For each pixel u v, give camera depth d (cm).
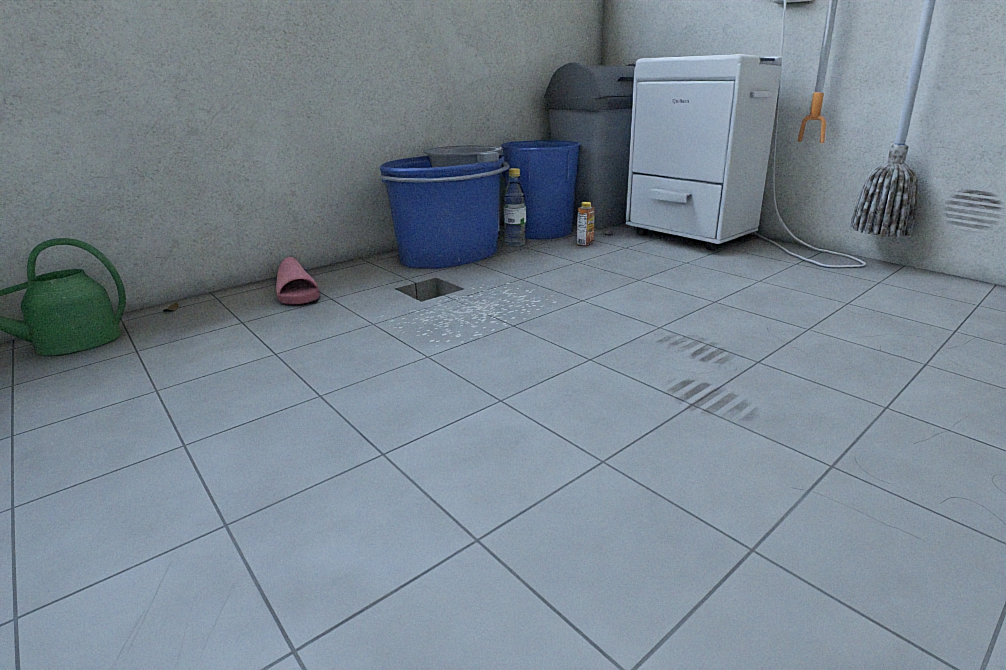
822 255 148.1
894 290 122.6
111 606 50.6
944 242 130.9
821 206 151.0
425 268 145.2
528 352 98.5
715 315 111.7
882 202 128.6
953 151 124.3
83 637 47.4
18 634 47.5
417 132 155.7
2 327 98.5
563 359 95.7
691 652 45.6
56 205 107.9
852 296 119.7
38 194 105.4
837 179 145.9
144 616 49.6
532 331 106.8
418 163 154.3
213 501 64.3
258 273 139.0
